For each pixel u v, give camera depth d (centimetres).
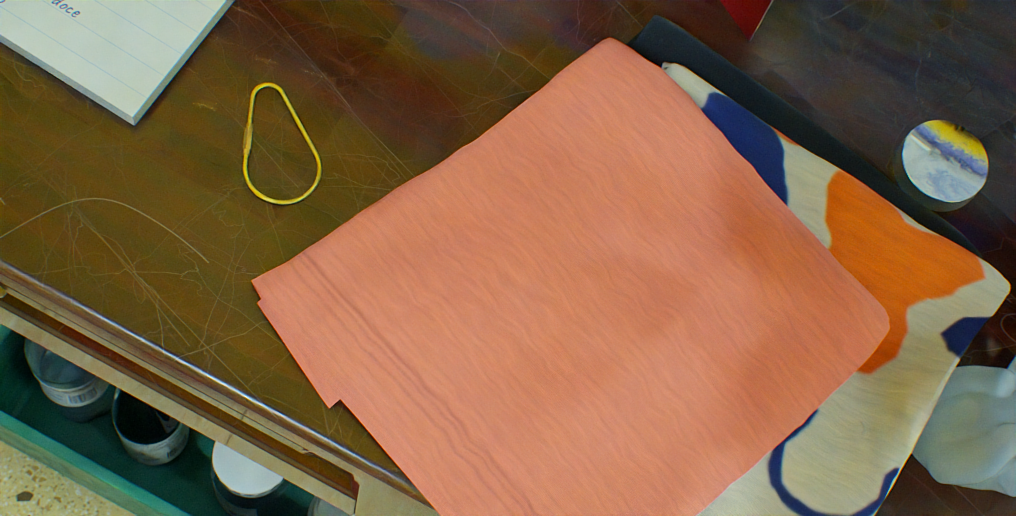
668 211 66.1
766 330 65.0
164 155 67.6
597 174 66.1
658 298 64.6
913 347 65.8
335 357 64.2
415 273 65.0
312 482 78.8
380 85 70.0
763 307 65.1
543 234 64.8
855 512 63.2
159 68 68.0
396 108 69.7
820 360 64.7
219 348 65.0
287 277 65.2
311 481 78.7
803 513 63.4
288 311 64.8
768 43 73.2
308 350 64.6
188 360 64.7
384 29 71.0
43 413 144.9
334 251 65.3
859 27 74.1
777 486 63.8
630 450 63.6
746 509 63.4
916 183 70.3
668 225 66.0
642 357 63.5
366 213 66.0
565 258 64.7
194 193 67.2
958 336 65.2
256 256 66.5
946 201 70.2
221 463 134.1
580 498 63.4
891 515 66.1
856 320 64.9
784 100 71.0
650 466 63.4
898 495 66.4
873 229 67.0
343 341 64.1
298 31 70.4
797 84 72.6
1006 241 71.2
